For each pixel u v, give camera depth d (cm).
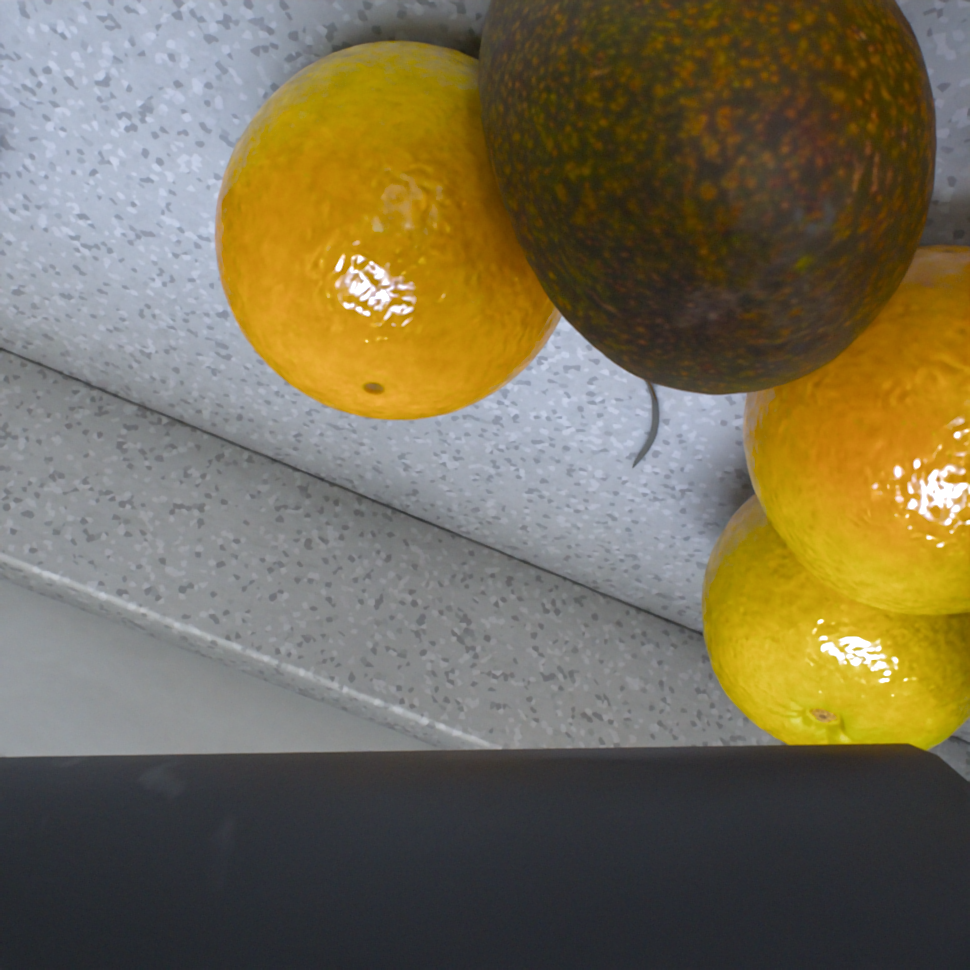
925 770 6.0
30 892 5.1
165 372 37.4
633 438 33.9
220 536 37.6
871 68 16.2
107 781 6.0
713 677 40.6
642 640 40.5
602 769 6.0
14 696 34.6
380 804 5.7
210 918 5.0
